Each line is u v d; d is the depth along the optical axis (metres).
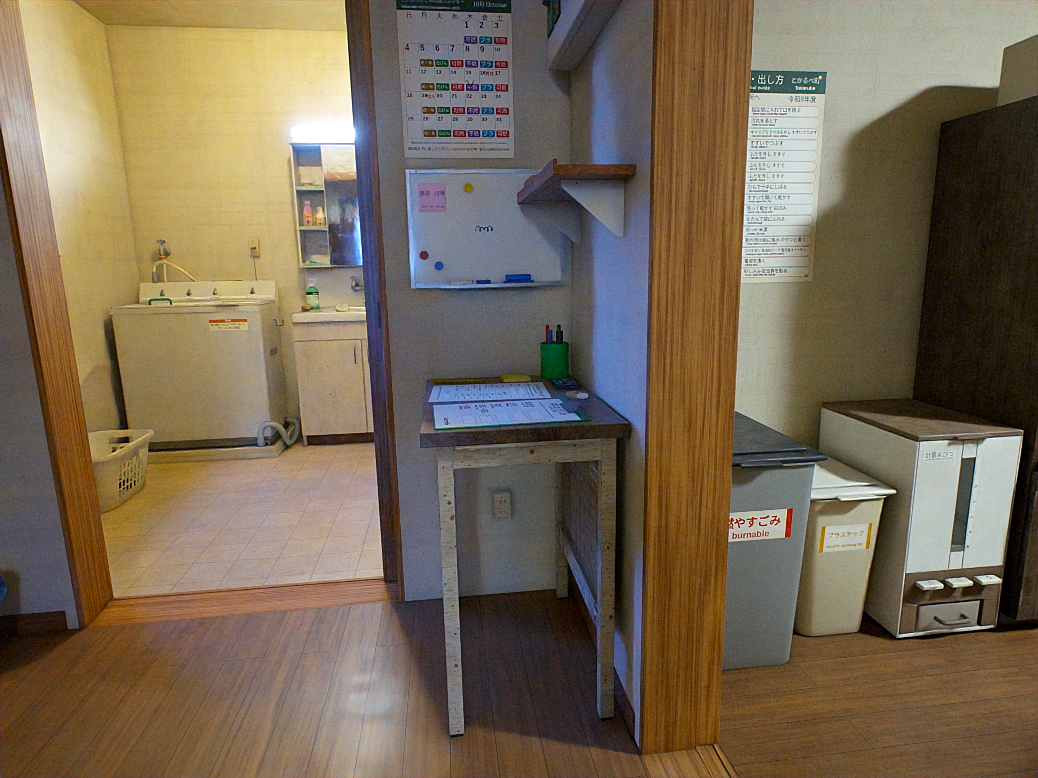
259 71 3.768
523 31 1.713
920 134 1.914
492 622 1.858
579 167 1.193
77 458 1.863
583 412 1.392
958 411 1.883
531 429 1.269
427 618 1.886
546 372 1.796
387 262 1.783
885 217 1.950
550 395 1.581
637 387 1.261
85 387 3.259
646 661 1.301
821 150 1.883
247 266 3.968
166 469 3.364
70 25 3.266
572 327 1.873
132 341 3.458
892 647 1.702
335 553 2.330
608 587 1.383
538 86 1.745
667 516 1.243
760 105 1.831
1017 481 1.698
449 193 1.763
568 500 1.793
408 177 1.739
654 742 1.341
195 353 3.513
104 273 3.491
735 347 1.203
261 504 2.833
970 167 1.804
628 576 1.386
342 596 2.023
